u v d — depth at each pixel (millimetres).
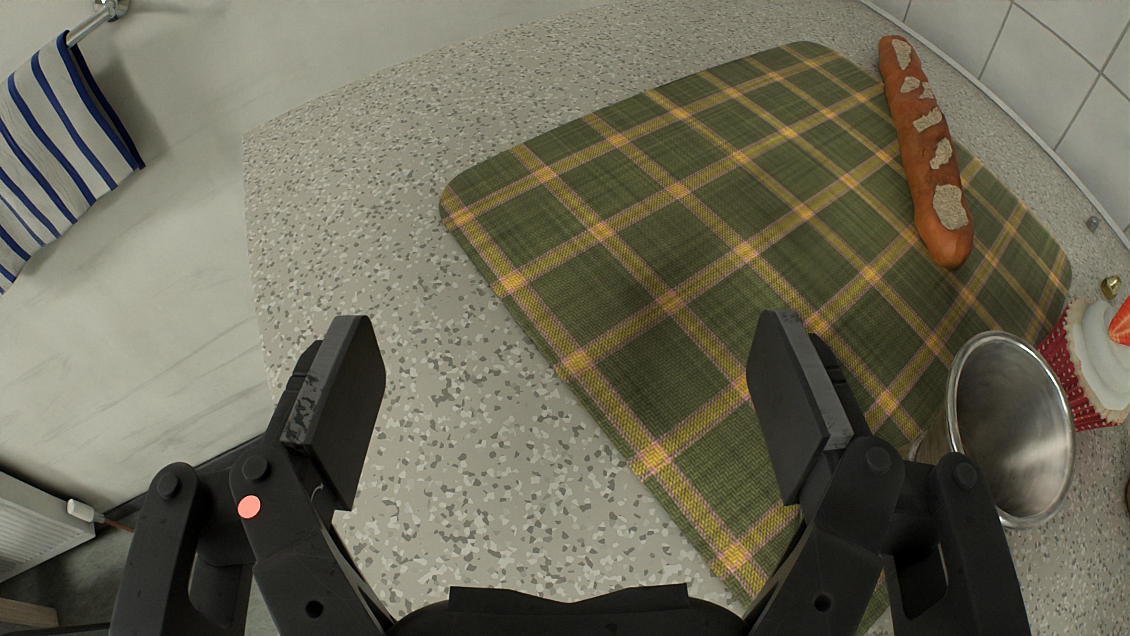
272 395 197
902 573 72
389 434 188
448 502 174
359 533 168
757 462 175
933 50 351
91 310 573
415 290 221
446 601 61
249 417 1009
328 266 231
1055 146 271
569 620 57
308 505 68
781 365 96
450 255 230
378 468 181
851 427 78
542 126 275
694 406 187
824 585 52
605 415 187
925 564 73
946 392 86
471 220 238
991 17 270
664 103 281
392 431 189
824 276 215
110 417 749
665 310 209
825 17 365
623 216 235
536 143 264
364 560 163
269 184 267
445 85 304
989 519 58
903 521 69
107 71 363
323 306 219
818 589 52
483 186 249
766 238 227
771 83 295
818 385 86
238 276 724
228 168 576
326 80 565
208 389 870
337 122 292
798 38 337
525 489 176
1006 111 306
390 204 249
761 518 164
